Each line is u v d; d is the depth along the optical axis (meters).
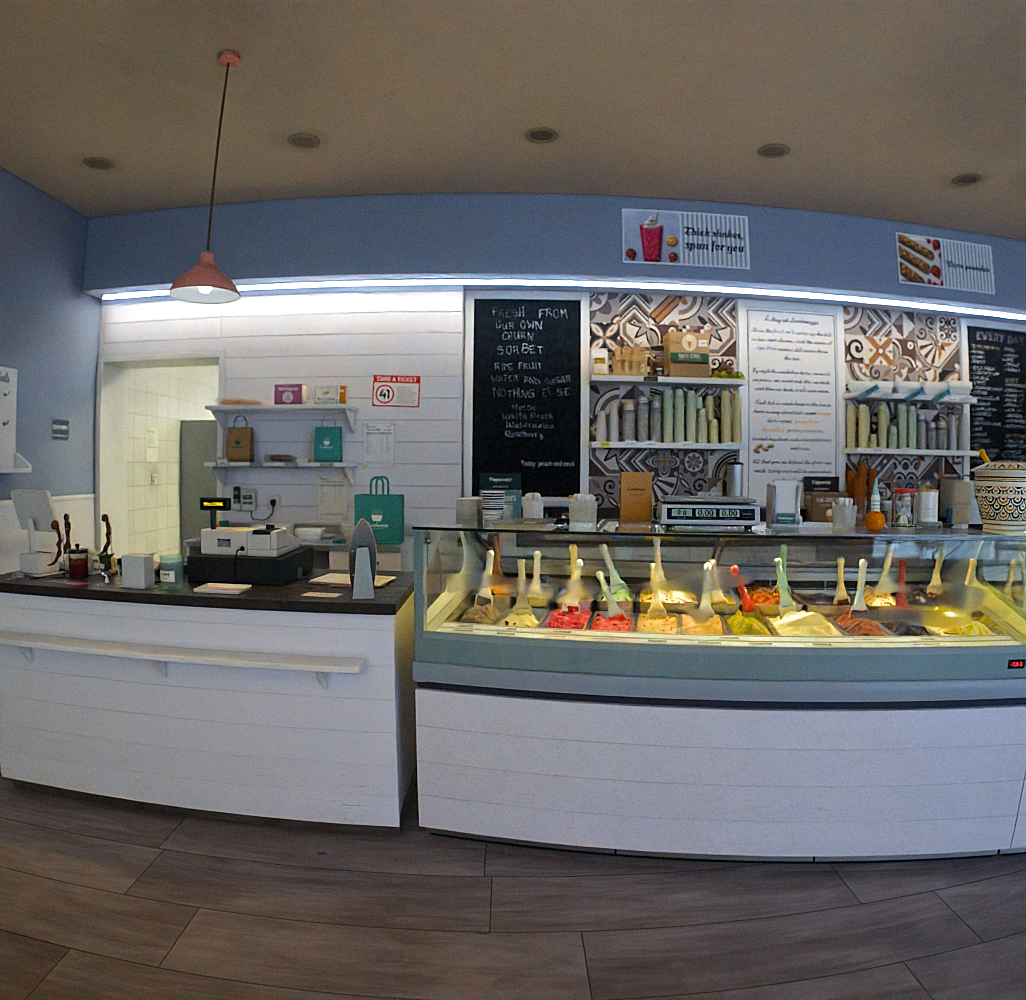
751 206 4.320
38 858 1.878
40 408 3.912
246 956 1.591
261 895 1.895
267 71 2.721
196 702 2.277
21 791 2.310
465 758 2.251
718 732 2.068
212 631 2.272
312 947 1.667
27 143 3.057
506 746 2.219
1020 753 1.844
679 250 4.318
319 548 4.023
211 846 2.150
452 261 4.313
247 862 2.077
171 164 3.595
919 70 2.479
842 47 2.415
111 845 2.051
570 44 2.593
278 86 2.862
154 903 1.766
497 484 4.755
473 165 3.869
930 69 2.453
